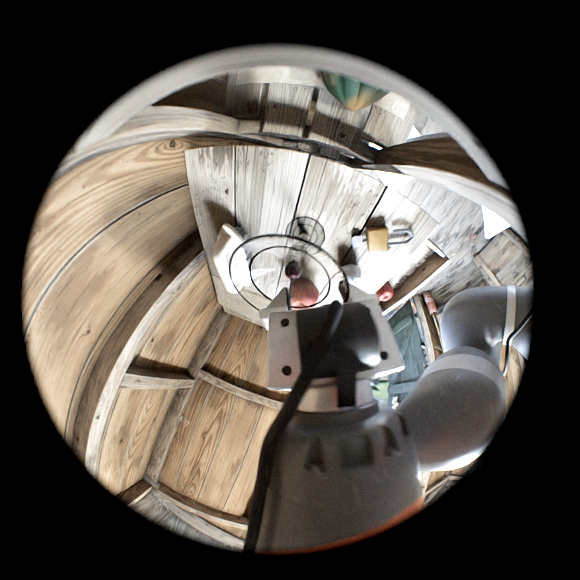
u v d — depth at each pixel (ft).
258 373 2.046
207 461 1.092
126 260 0.579
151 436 0.910
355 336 0.206
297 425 0.203
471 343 0.320
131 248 0.587
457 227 1.659
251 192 0.610
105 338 0.506
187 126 0.288
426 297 3.480
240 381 1.926
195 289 1.503
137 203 0.492
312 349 0.195
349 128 0.389
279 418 0.175
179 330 1.395
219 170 0.528
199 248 1.124
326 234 0.689
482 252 1.373
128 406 0.662
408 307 4.115
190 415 1.458
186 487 0.696
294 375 0.247
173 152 0.495
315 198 0.554
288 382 0.241
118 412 0.532
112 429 0.407
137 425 0.724
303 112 0.379
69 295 0.245
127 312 0.670
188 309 1.478
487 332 0.229
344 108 0.295
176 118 0.215
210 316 2.120
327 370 0.213
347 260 0.770
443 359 0.309
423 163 0.168
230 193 0.634
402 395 3.022
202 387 1.750
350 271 0.705
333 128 0.420
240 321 2.506
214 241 0.974
